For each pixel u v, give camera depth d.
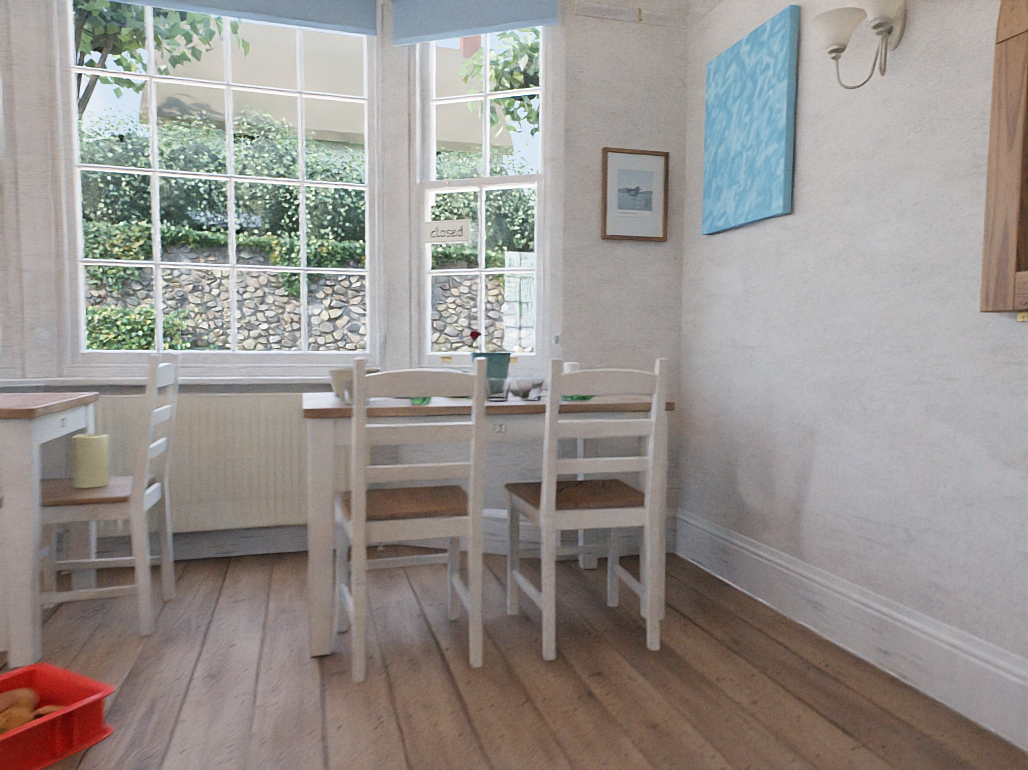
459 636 2.418
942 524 2.033
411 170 3.427
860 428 2.317
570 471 2.238
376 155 3.422
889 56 2.205
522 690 2.048
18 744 1.665
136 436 3.106
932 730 1.873
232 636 2.420
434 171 3.492
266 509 3.259
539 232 3.264
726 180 2.943
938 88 2.040
